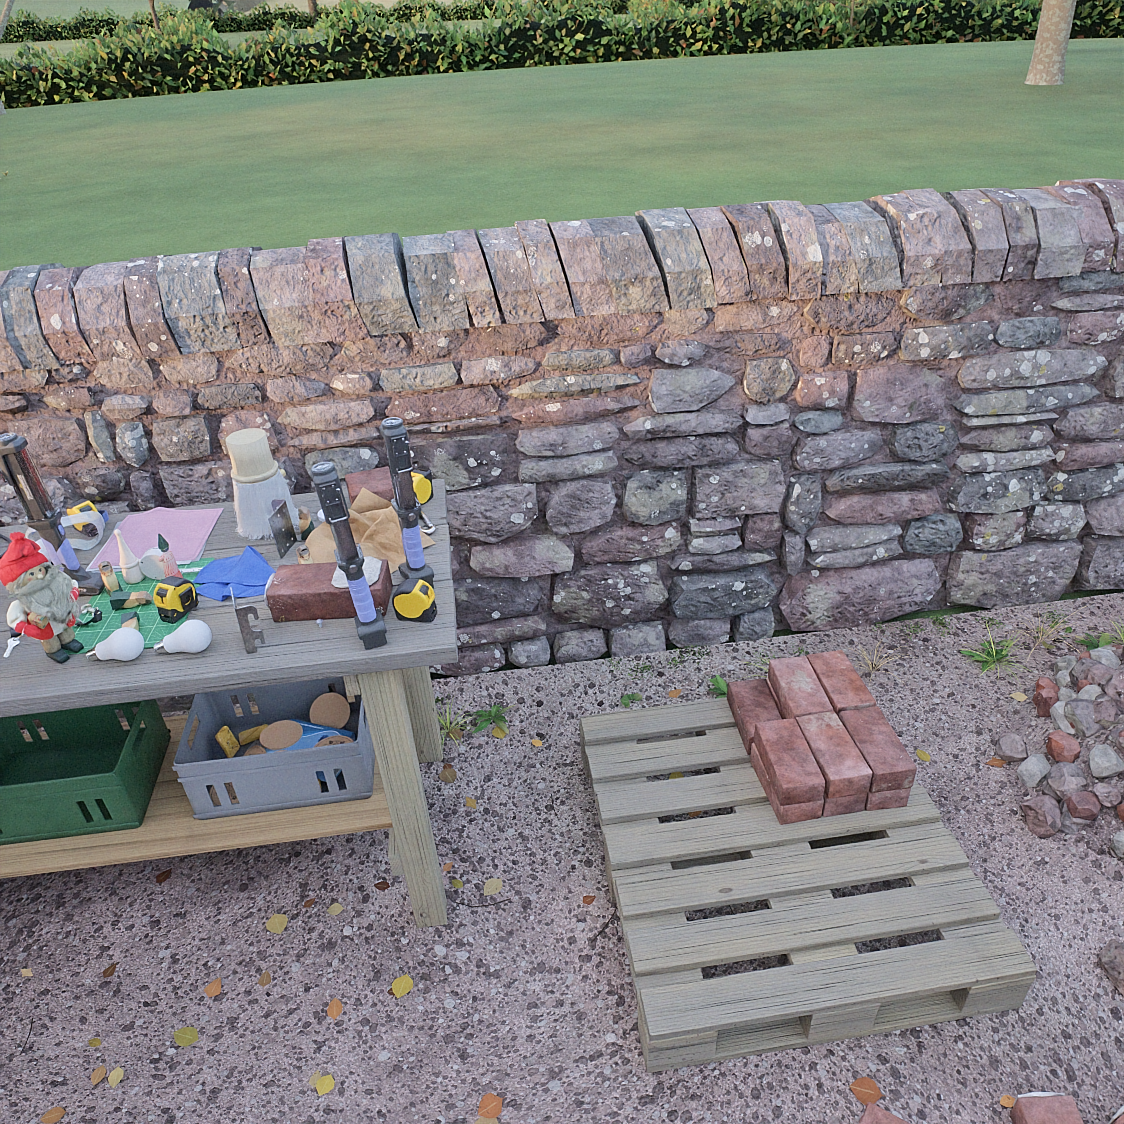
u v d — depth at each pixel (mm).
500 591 2669
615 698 2661
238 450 1819
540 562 2615
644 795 2154
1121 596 2954
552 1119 1675
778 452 2550
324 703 2173
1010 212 2308
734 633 2905
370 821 1943
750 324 2341
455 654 1575
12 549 1472
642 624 2838
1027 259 2330
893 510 2680
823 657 2353
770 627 2859
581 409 2398
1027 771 2271
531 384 2358
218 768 1885
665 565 2749
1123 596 2953
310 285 2156
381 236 2229
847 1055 1745
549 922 2036
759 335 2364
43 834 1923
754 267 2244
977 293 2376
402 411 2324
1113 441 2704
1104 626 2822
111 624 1670
